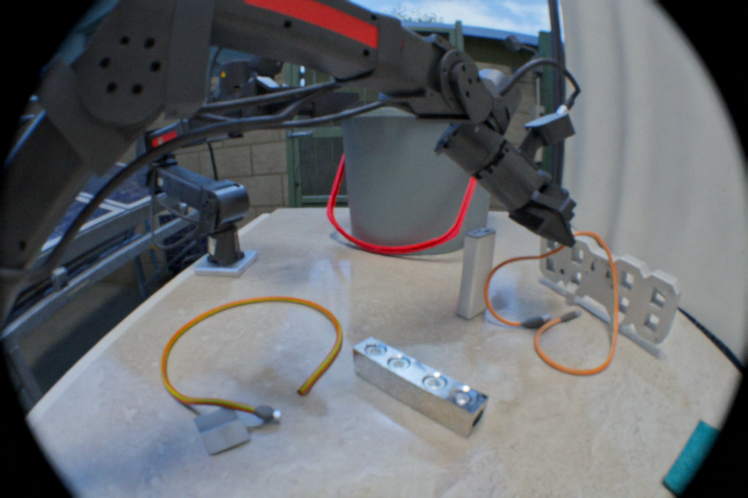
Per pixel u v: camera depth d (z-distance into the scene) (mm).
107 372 291
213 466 210
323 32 175
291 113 243
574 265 424
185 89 125
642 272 309
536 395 285
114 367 301
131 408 250
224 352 354
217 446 223
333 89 259
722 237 301
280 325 413
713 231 321
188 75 123
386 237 629
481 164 317
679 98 345
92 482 156
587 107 683
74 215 763
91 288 2286
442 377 278
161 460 203
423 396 268
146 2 93
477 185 652
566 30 710
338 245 690
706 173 320
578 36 638
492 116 305
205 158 1993
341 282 529
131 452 201
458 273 556
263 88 355
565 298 462
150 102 117
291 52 187
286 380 318
